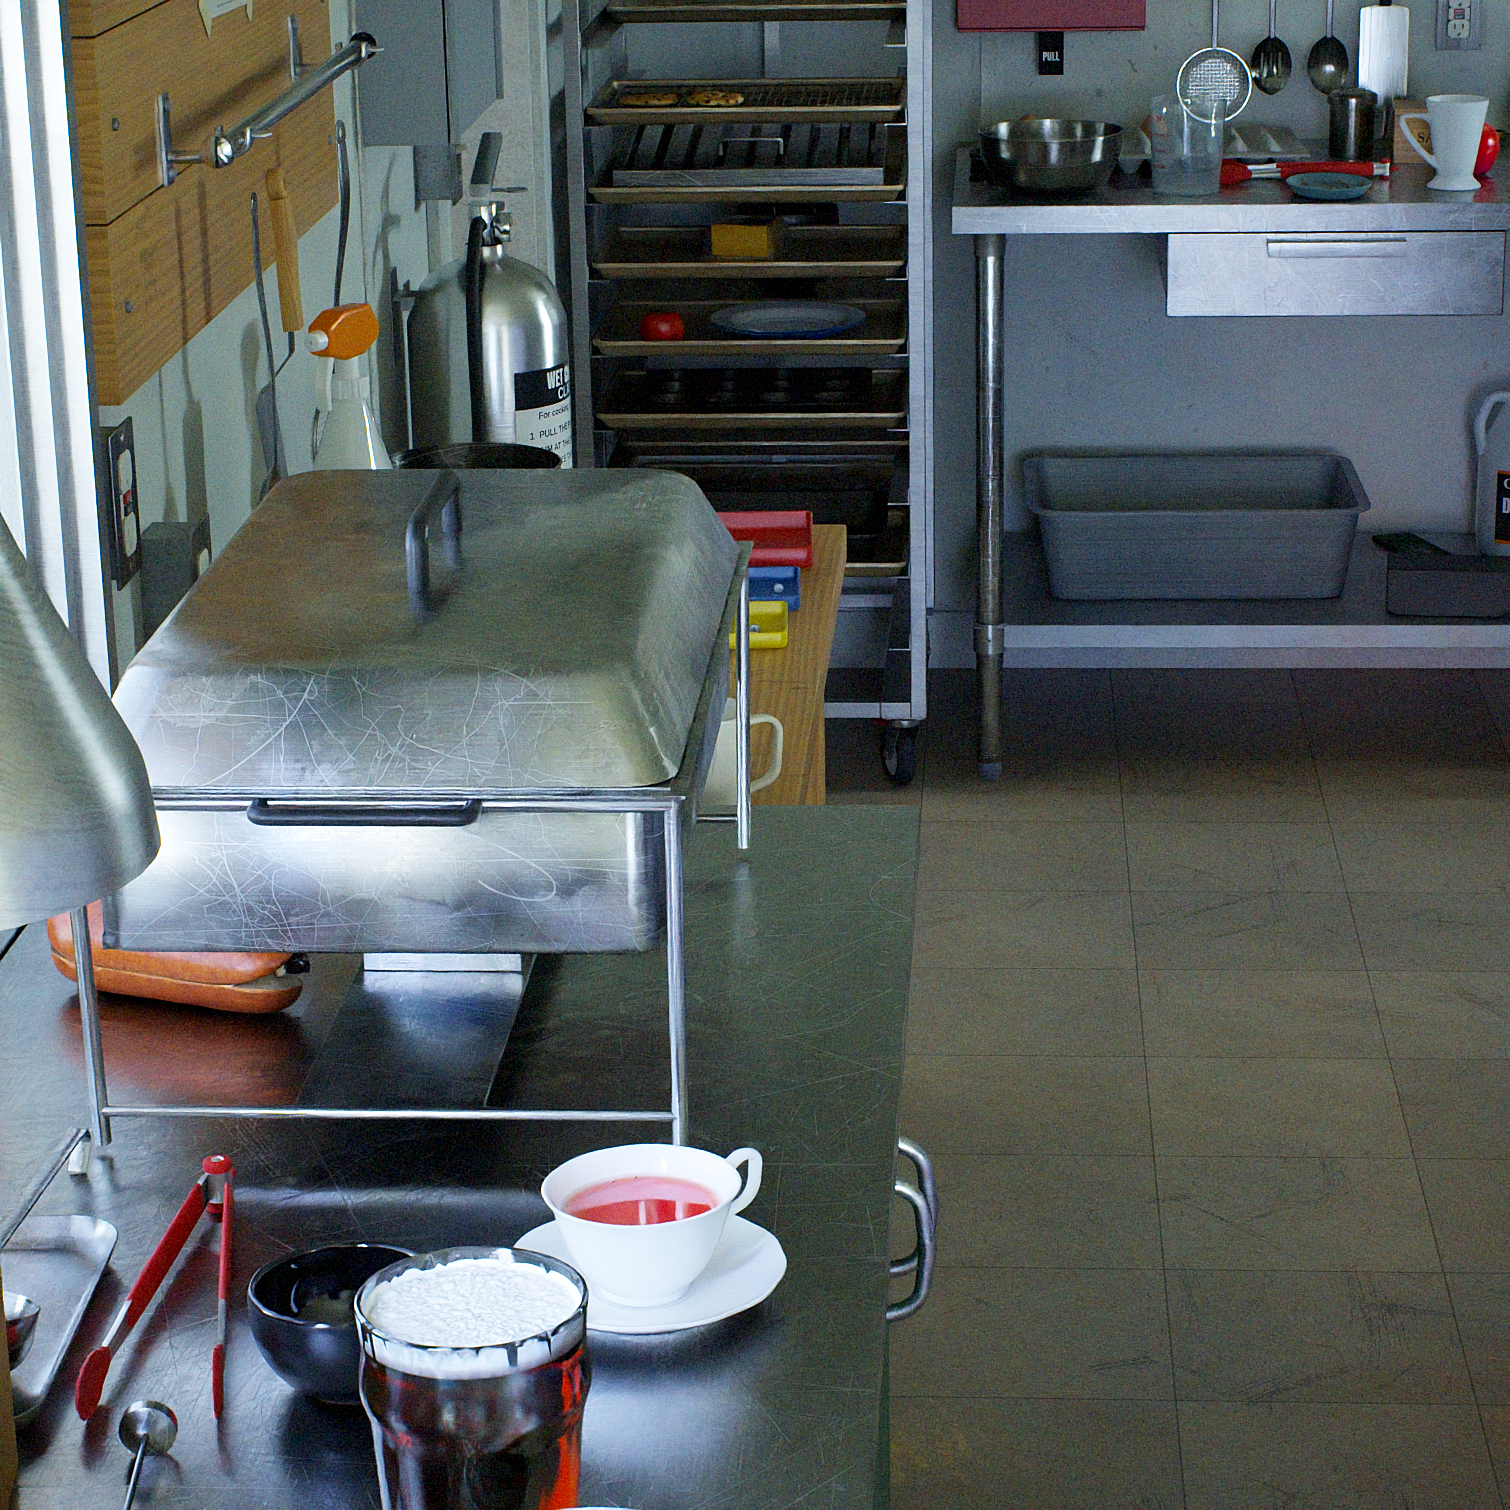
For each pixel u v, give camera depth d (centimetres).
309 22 348.3
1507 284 602.4
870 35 596.8
